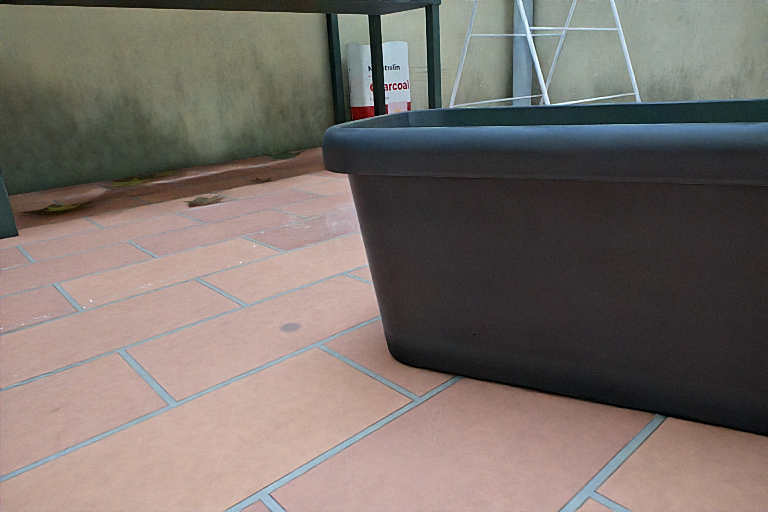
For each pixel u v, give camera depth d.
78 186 1.519
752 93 2.054
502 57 2.675
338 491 0.339
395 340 0.473
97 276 0.764
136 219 1.087
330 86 2.046
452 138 0.369
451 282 0.425
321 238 0.879
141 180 1.510
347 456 0.370
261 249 0.841
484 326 0.426
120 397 0.458
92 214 1.157
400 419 0.406
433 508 0.321
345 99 2.103
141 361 0.517
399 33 2.218
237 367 0.495
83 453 0.390
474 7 1.811
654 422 0.385
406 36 2.245
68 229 1.041
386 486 0.341
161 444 0.394
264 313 0.607
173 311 0.628
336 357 0.502
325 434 0.394
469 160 0.367
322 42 1.988
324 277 0.705
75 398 0.461
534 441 0.373
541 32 2.627
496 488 0.333
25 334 0.592
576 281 0.380
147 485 0.354
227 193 1.291
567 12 2.508
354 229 0.919
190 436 0.401
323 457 0.370
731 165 0.301
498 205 0.385
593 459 0.353
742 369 0.352
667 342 0.367
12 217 1.003
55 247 0.923
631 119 0.492
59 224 1.086
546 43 2.622
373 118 0.508
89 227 1.046
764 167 0.295
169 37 1.635
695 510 0.308
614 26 2.368
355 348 0.516
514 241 0.389
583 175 0.338
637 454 0.355
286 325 0.574
